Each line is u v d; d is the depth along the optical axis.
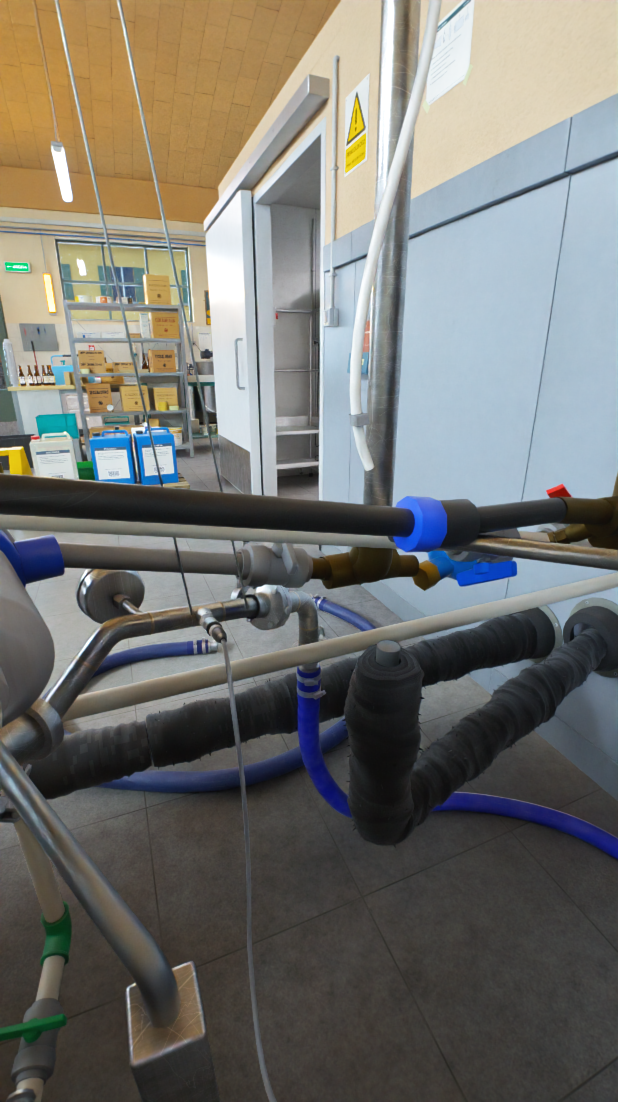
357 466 2.271
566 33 1.022
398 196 0.474
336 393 2.368
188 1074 0.248
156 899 0.971
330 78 1.983
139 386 0.479
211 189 7.421
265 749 1.369
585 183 1.045
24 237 6.771
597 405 1.106
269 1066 0.725
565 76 1.043
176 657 1.804
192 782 1.204
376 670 0.582
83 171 6.735
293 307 4.286
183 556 0.564
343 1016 0.787
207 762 1.322
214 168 7.089
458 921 0.931
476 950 0.881
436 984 0.830
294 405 4.603
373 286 0.515
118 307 5.048
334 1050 0.744
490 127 1.261
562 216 1.111
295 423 4.566
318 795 1.219
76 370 5.029
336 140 2.002
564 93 1.053
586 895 0.973
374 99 1.721
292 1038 0.759
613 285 1.026
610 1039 0.749
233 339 3.659
